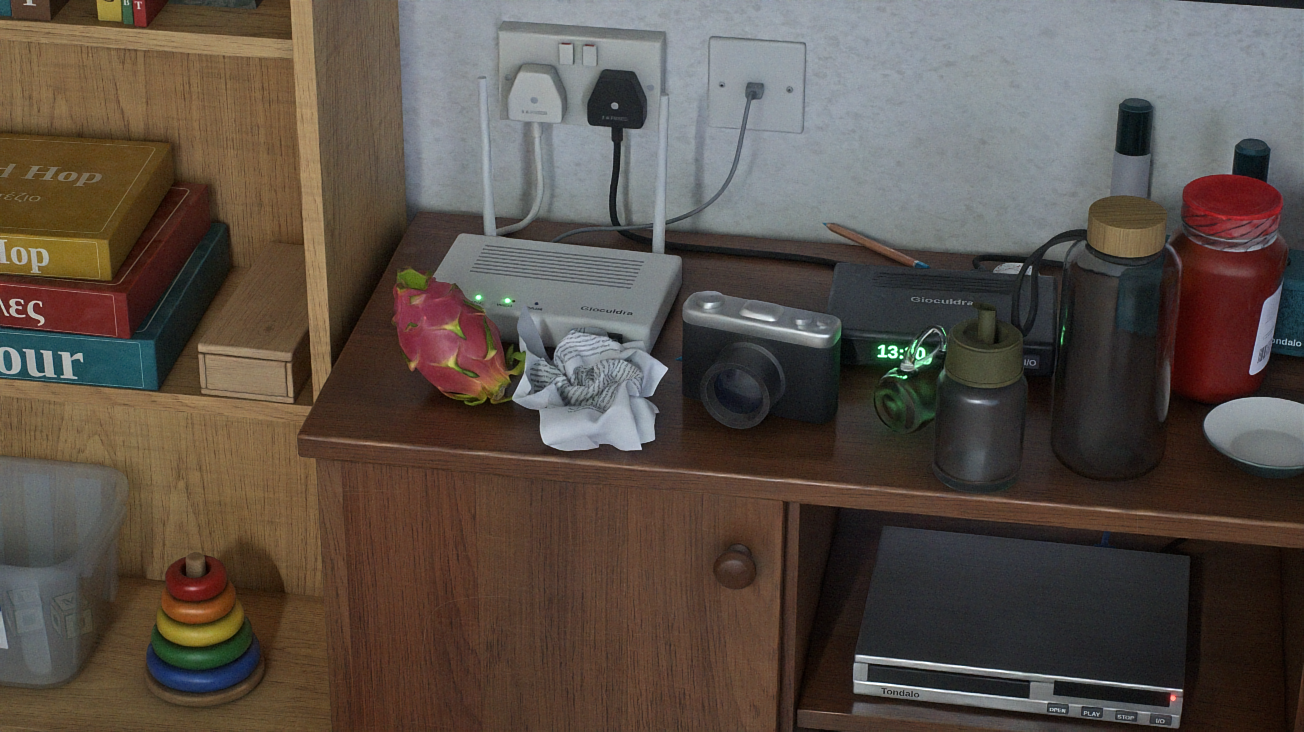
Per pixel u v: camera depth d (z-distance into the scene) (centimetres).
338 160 246.9
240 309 259.9
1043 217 264.0
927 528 270.2
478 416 237.4
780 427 236.1
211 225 274.2
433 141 270.4
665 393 240.8
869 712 245.3
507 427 235.9
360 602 242.8
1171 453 232.8
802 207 267.5
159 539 294.6
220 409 256.8
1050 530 270.0
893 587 253.9
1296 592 245.9
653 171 268.2
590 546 236.4
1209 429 231.8
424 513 237.5
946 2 255.7
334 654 245.8
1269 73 253.9
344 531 239.7
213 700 277.5
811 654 252.6
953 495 227.5
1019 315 245.1
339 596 242.9
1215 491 227.8
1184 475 229.9
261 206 274.4
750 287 257.0
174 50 240.7
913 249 267.6
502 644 242.5
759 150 265.4
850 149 263.9
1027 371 242.2
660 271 252.1
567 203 271.2
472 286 249.6
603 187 269.8
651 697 242.6
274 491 289.5
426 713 247.2
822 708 245.8
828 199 266.7
